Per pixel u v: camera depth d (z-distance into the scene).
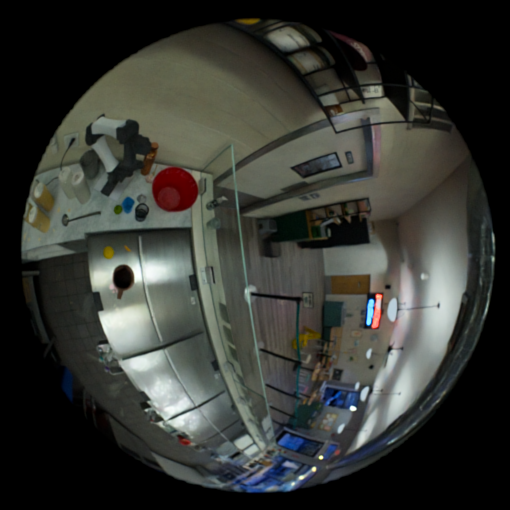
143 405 0.442
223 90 0.309
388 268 4.149
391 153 0.621
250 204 2.197
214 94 0.322
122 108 0.170
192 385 0.720
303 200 1.983
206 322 0.925
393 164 0.760
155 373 0.559
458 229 0.464
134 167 0.358
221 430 0.724
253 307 2.557
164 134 0.472
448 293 0.703
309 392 5.079
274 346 2.960
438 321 0.828
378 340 4.288
